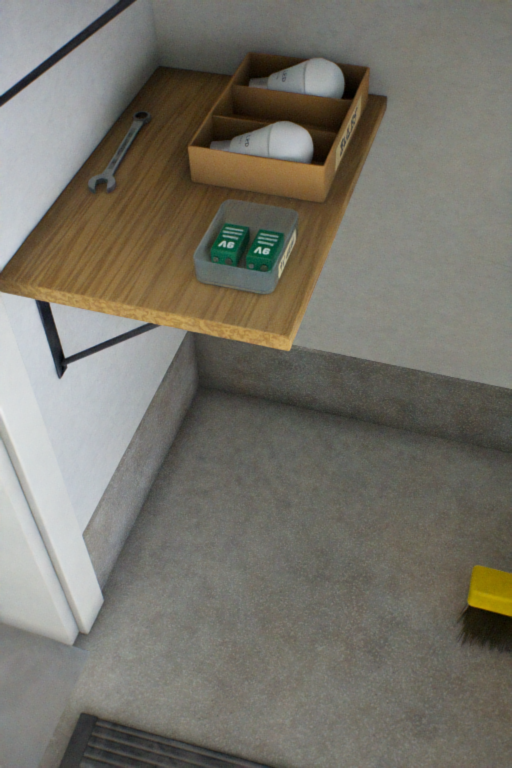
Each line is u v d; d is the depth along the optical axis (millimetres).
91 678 1219
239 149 922
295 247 868
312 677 1211
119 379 1217
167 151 988
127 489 1327
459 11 960
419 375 1389
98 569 1278
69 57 901
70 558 1139
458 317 1282
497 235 1157
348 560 1332
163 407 1410
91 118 976
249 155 899
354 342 1386
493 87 1011
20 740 1163
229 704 1189
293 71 998
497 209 1128
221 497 1416
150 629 1266
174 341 1410
